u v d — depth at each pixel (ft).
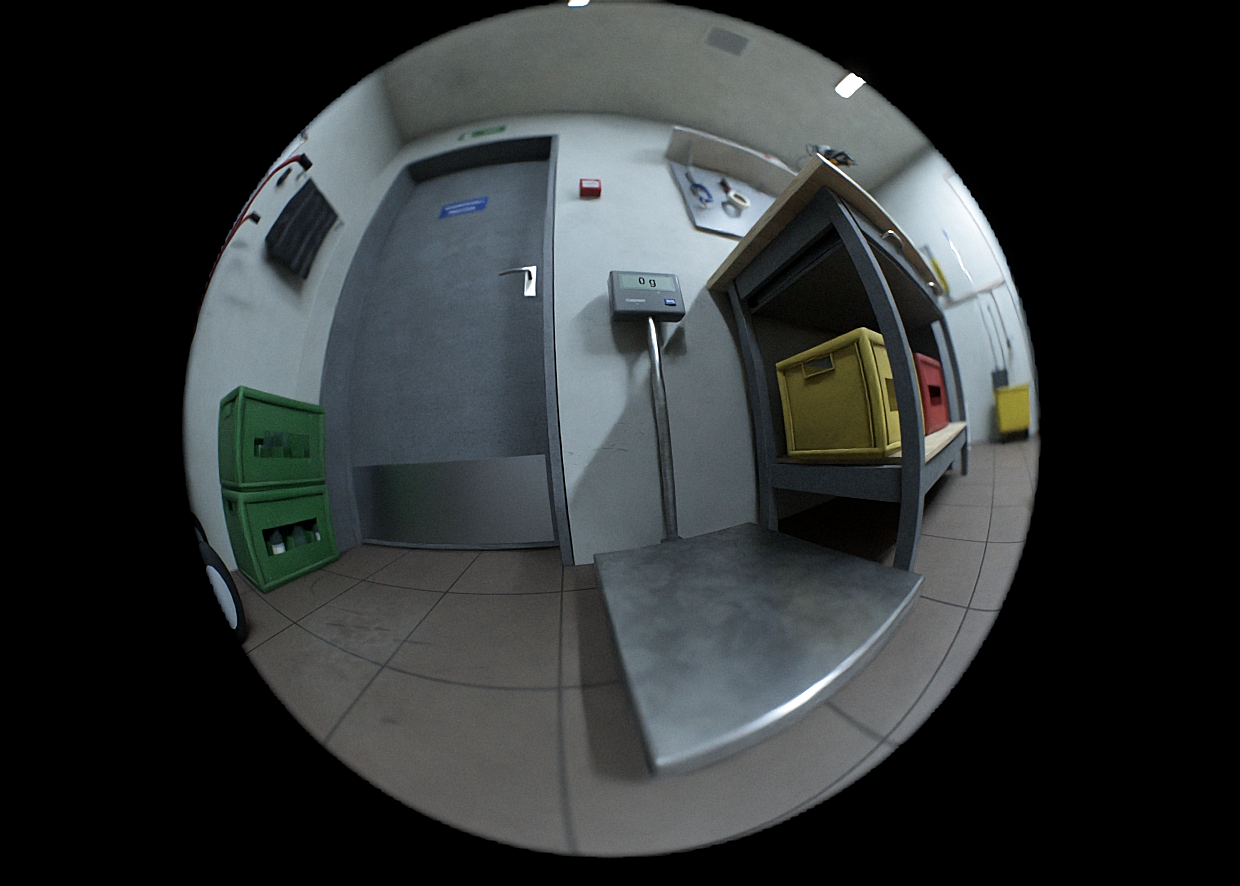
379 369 2.559
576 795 0.229
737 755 0.323
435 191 2.849
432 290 2.753
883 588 0.636
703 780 0.251
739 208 3.004
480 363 2.794
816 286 1.770
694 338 2.660
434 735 0.360
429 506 2.548
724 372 2.680
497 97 2.105
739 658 0.643
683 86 2.157
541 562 2.351
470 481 2.662
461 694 0.652
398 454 2.535
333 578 1.288
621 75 1.968
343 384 2.311
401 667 0.690
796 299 2.061
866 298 1.756
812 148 1.454
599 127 2.928
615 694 0.757
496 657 0.973
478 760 0.312
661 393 2.271
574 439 2.375
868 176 2.745
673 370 2.584
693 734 0.364
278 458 1.086
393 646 0.826
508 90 1.989
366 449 2.451
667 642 0.829
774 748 0.291
